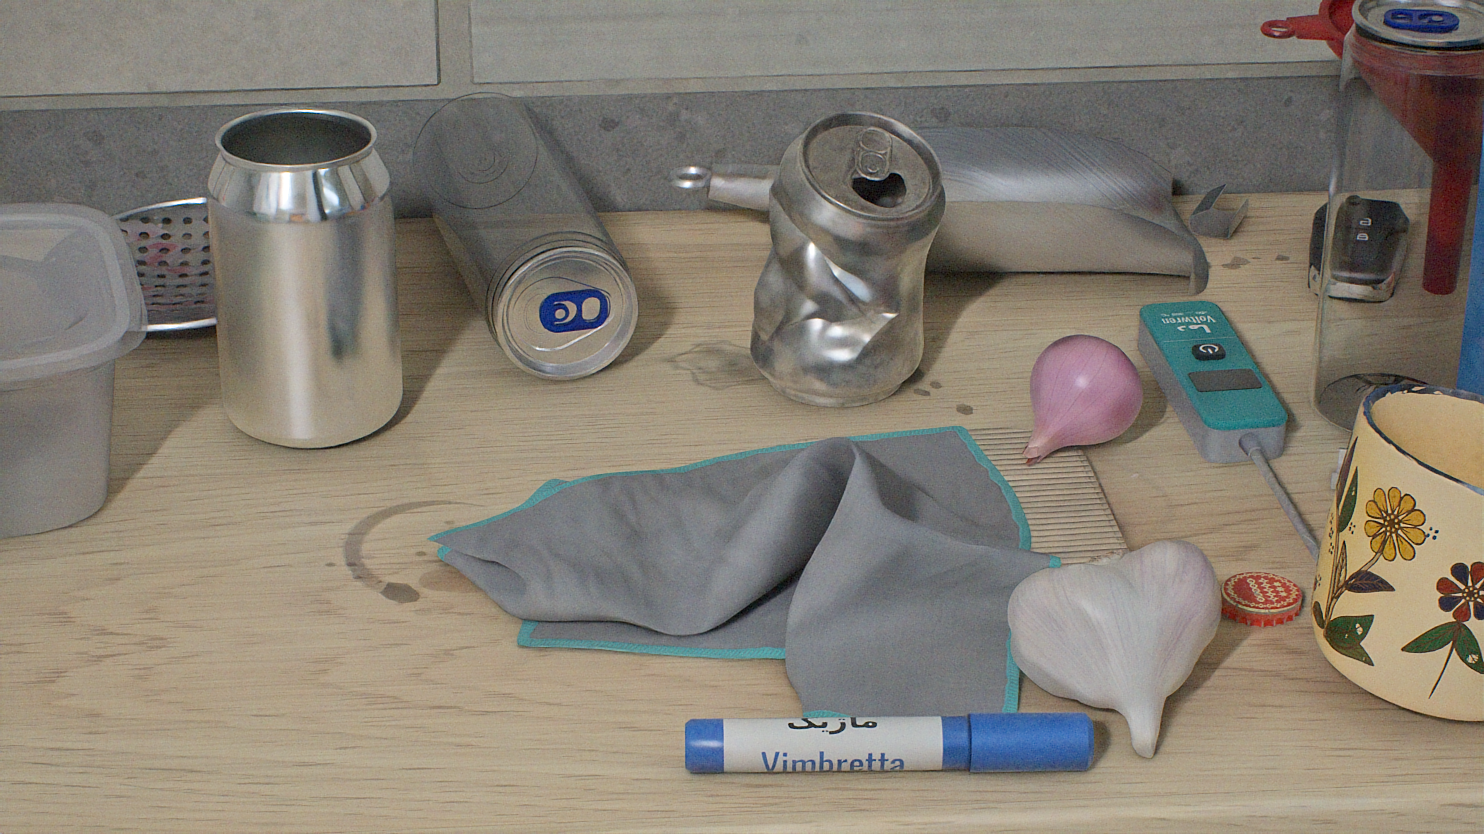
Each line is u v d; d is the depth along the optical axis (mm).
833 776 1049
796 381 1254
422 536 1177
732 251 1384
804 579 1100
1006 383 1283
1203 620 1065
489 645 1115
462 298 1343
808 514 1115
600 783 1045
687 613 1126
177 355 1297
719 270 1368
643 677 1098
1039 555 1105
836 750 1041
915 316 1260
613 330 1277
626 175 1414
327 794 1038
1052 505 1193
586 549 1142
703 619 1117
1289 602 1130
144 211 1381
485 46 1381
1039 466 1217
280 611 1132
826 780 1047
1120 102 1418
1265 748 1065
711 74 1396
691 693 1090
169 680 1094
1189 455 1234
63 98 1377
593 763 1054
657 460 1227
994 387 1280
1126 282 1361
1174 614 1057
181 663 1103
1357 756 1061
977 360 1299
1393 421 1091
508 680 1096
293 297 1190
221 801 1034
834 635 1103
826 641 1102
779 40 1391
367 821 1026
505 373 1286
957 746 1042
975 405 1267
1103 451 1236
